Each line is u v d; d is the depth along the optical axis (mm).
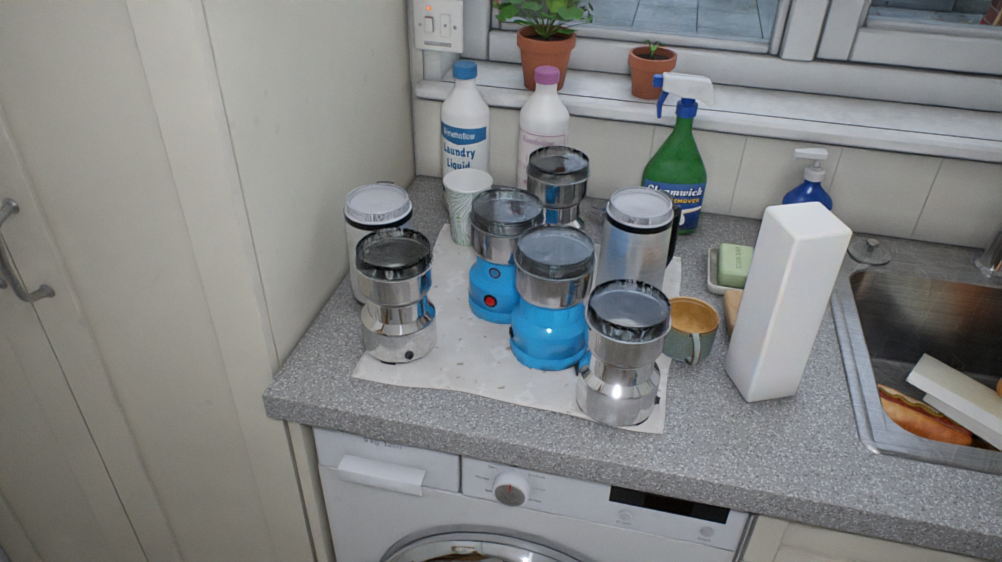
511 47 1354
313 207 997
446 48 1241
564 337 936
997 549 788
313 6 912
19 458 1243
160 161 806
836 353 1012
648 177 1202
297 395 923
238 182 807
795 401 934
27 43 757
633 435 881
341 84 1025
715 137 1232
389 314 933
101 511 1266
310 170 972
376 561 1180
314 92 949
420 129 1351
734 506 843
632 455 856
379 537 1138
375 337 951
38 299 943
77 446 1164
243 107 792
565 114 1176
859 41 1225
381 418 896
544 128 1173
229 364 964
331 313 1059
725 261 1124
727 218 1303
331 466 1056
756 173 1252
